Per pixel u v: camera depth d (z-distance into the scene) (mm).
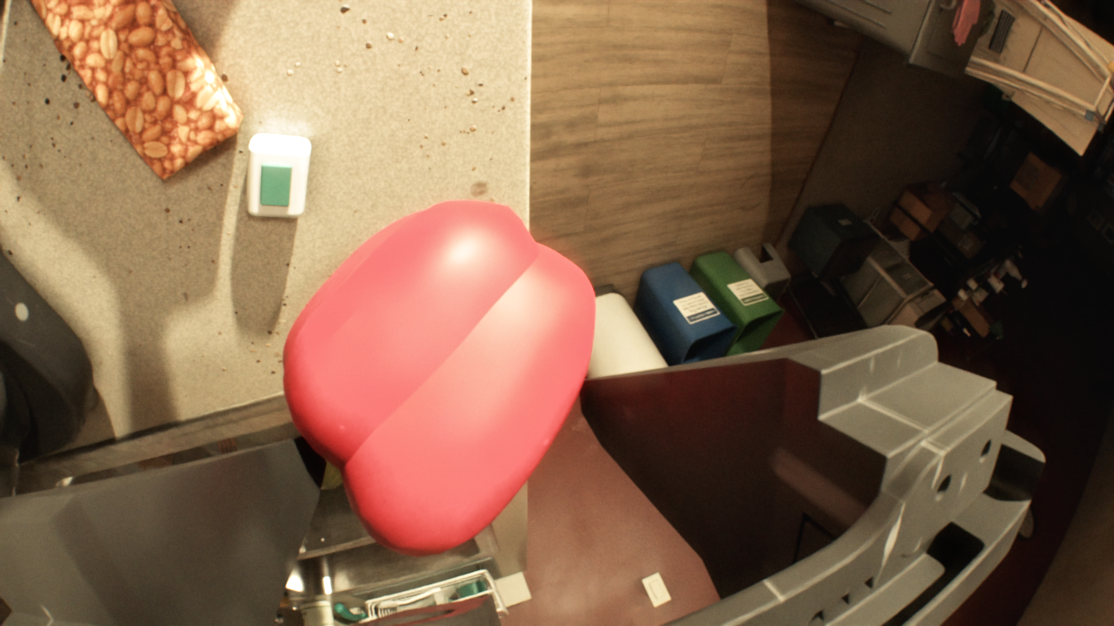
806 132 1526
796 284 2213
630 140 1308
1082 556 914
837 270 1926
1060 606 807
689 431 71
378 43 141
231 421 265
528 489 1638
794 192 1806
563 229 1507
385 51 145
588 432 1801
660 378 77
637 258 1773
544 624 1310
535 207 1390
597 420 107
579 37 993
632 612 1335
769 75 1255
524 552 1027
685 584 1394
